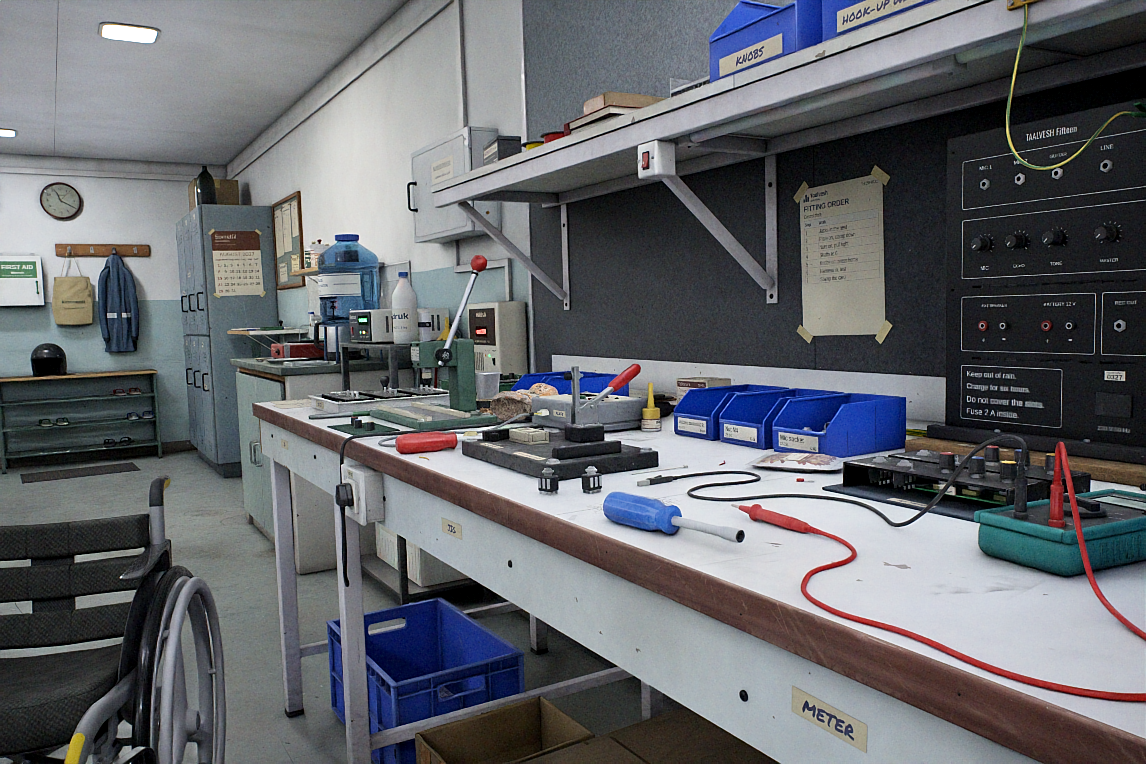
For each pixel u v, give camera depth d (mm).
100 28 3790
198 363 6196
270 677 2603
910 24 1121
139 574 1525
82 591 1688
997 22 1025
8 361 6581
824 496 976
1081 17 1034
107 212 6851
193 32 3900
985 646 551
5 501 5348
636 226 2325
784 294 1876
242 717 2346
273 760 2113
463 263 3300
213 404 5850
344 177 4504
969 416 1241
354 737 1809
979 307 1216
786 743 663
